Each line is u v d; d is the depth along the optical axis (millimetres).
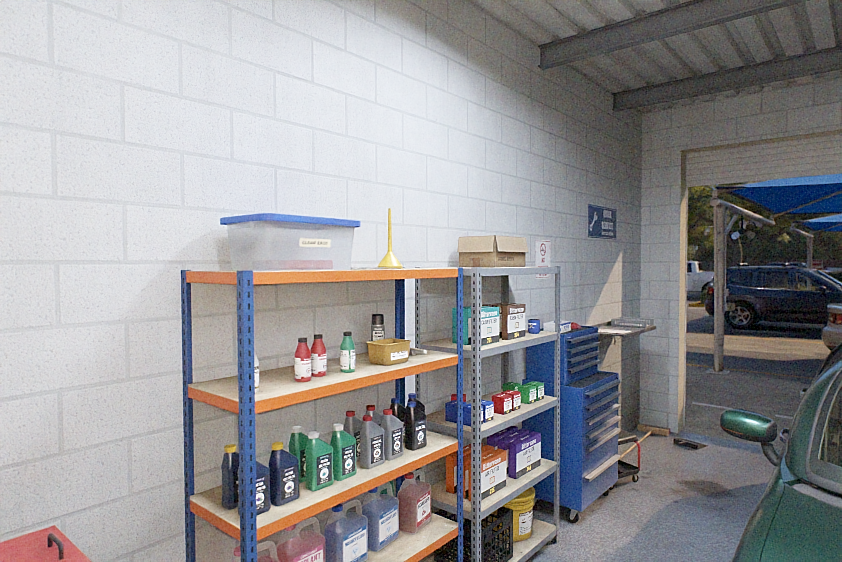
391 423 2367
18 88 1593
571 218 4524
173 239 1954
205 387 1943
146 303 1885
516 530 3294
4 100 1568
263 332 2251
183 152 1977
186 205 1989
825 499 1971
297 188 2370
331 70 2506
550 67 4040
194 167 2010
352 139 2614
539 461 3411
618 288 5392
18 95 1594
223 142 2097
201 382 2025
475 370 2735
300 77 2372
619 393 4049
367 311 2713
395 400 2562
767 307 14187
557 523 3467
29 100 1615
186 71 1980
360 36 2643
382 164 2777
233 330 2145
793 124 4971
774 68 4346
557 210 4322
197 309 2029
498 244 2994
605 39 3731
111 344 1801
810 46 4146
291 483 1956
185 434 1982
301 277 1881
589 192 4801
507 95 3705
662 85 4903
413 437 2486
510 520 3097
